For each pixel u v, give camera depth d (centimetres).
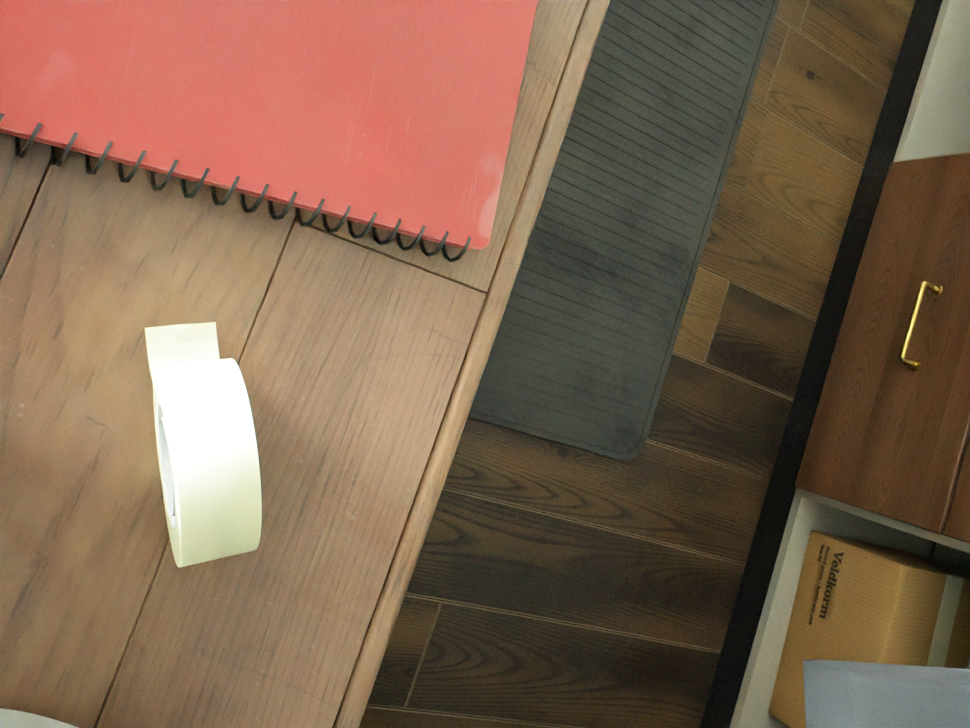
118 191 26.1
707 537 159.0
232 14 26.3
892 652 138.1
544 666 143.1
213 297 27.5
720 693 158.6
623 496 149.3
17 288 24.9
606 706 149.6
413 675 131.9
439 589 133.2
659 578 154.0
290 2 27.1
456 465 133.5
